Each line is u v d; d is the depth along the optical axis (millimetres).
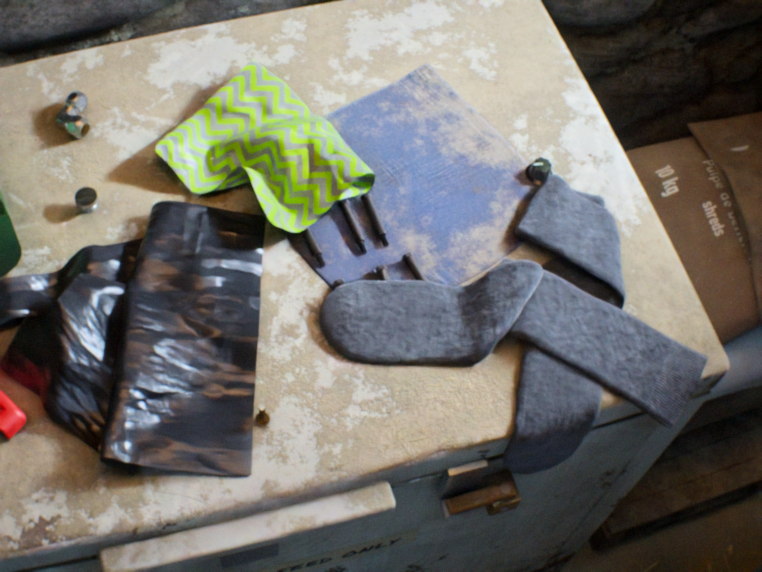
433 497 1083
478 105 1195
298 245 1079
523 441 982
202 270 1032
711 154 1500
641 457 1214
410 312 1026
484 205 1118
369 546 1176
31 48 1344
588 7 1570
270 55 1221
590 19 1597
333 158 1084
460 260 1079
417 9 1274
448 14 1273
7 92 1176
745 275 1419
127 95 1180
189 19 1369
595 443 1099
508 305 1017
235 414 971
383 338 1013
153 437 941
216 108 1150
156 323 993
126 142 1143
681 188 1495
